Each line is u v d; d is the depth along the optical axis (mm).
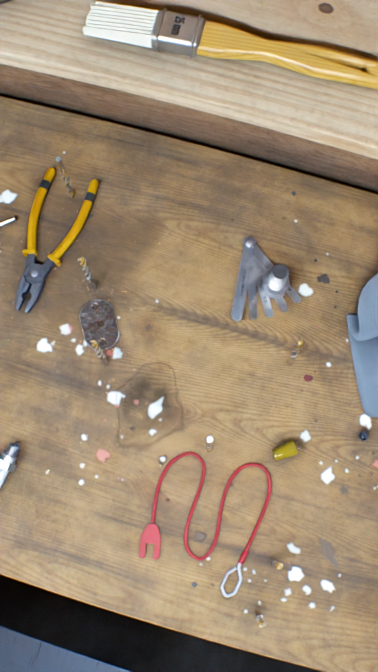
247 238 983
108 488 926
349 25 584
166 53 578
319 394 949
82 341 962
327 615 895
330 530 916
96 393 949
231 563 908
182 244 988
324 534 915
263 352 960
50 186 1004
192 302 972
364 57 578
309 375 952
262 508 921
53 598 1740
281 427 941
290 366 956
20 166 1010
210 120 970
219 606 897
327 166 997
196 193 1002
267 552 910
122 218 995
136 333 964
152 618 894
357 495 924
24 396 948
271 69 575
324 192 1002
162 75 574
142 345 961
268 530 916
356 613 895
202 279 978
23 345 961
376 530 915
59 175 1007
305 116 567
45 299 973
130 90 584
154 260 983
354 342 959
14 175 1008
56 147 1016
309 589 901
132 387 951
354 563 907
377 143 563
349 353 959
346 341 962
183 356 958
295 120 566
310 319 968
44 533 914
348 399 948
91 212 997
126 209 997
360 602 898
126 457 933
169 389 950
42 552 910
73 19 585
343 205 999
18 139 1018
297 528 916
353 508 921
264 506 918
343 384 951
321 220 995
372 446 936
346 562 908
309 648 887
